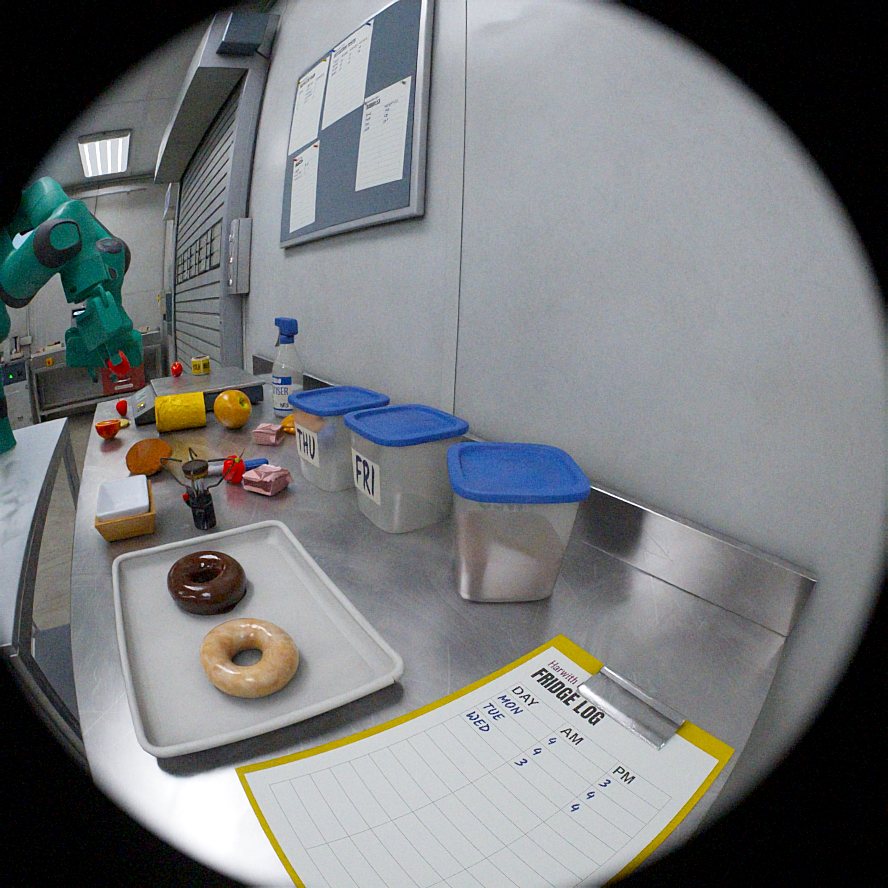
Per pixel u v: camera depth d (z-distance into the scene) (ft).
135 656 0.962
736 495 1.284
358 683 1.061
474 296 2.149
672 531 1.462
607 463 1.735
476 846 0.577
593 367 1.707
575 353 1.763
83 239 1.543
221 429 3.089
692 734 0.787
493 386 2.171
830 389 0.921
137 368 13.565
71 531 6.169
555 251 1.719
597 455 1.768
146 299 14.526
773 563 1.115
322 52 2.876
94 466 2.274
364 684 0.983
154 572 1.398
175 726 0.786
